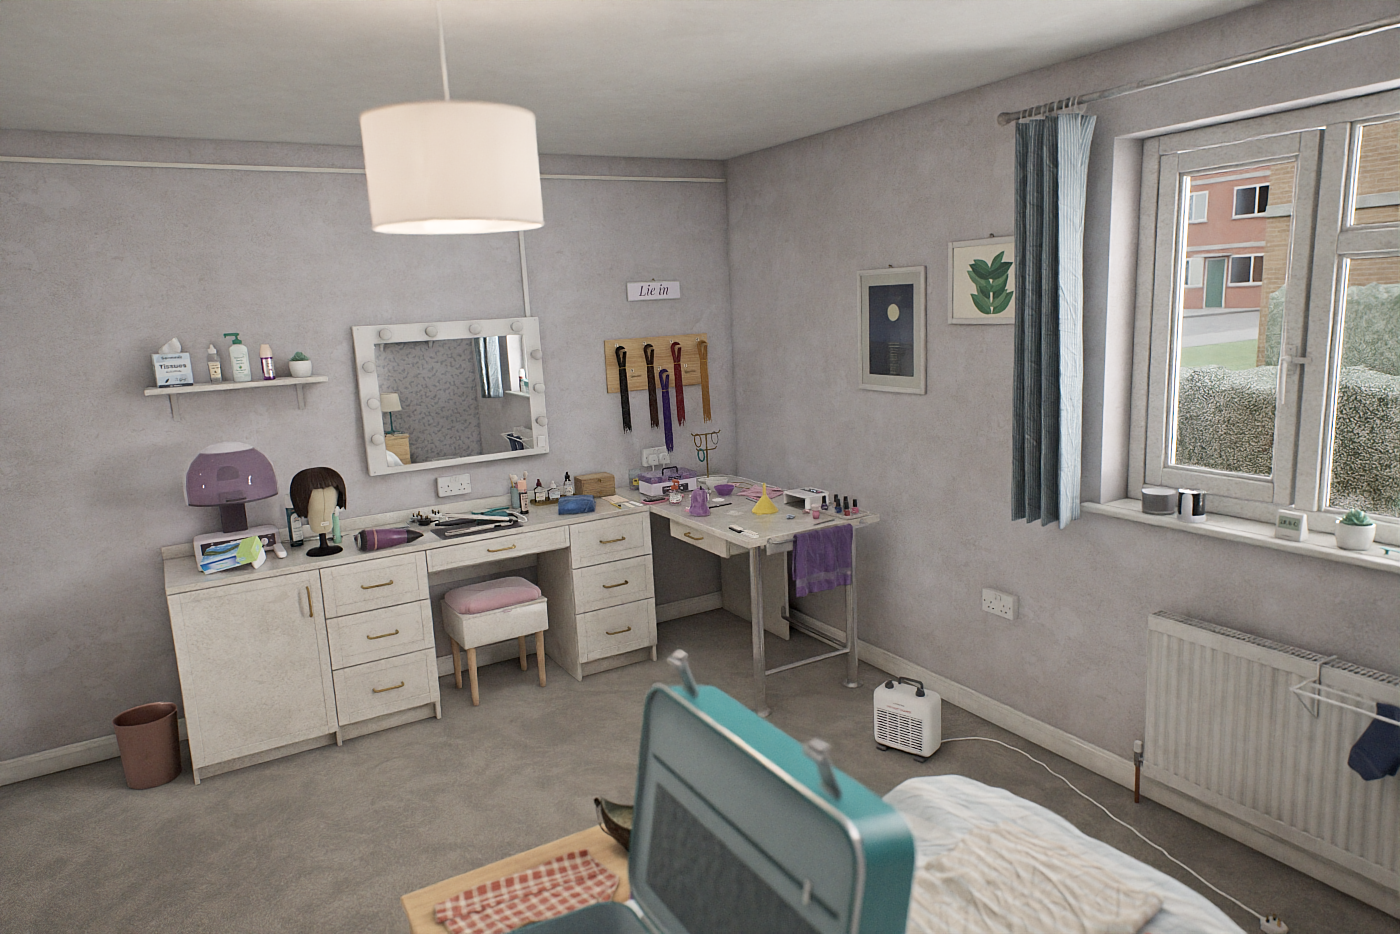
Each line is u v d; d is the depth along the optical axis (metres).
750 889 1.246
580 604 4.142
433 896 1.997
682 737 1.411
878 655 4.172
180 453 3.704
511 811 3.170
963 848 1.724
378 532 3.680
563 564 4.185
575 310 4.449
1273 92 2.474
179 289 3.627
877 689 3.442
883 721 3.427
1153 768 2.937
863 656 4.273
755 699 3.791
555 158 4.300
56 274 3.433
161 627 3.756
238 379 3.669
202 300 3.670
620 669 4.325
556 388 4.455
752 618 3.725
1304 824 2.565
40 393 3.457
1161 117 2.738
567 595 4.194
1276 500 2.735
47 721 3.612
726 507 4.132
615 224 4.492
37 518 3.505
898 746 3.411
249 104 3.040
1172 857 2.765
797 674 4.171
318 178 3.816
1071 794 3.114
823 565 3.685
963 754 3.403
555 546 4.042
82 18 2.138
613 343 4.553
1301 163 2.564
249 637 3.477
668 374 4.665
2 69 2.544
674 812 1.422
